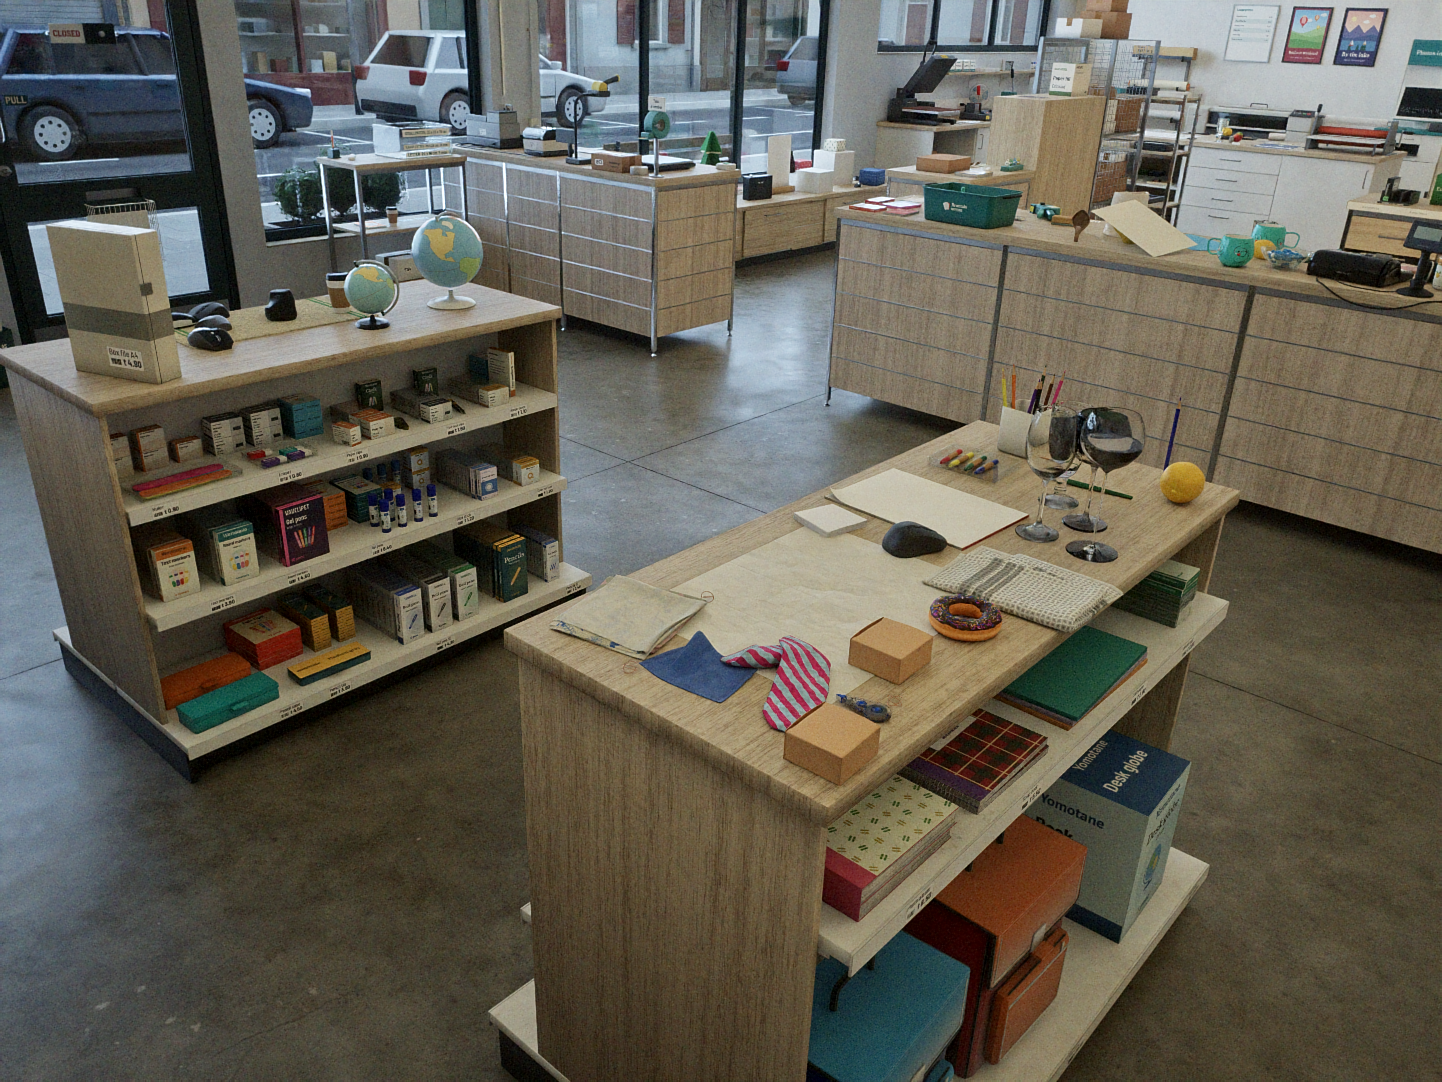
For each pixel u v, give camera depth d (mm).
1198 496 2136
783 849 1352
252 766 2842
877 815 1502
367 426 3004
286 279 6609
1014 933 1814
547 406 3400
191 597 2736
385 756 2896
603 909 1664
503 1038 2022
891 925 1413
